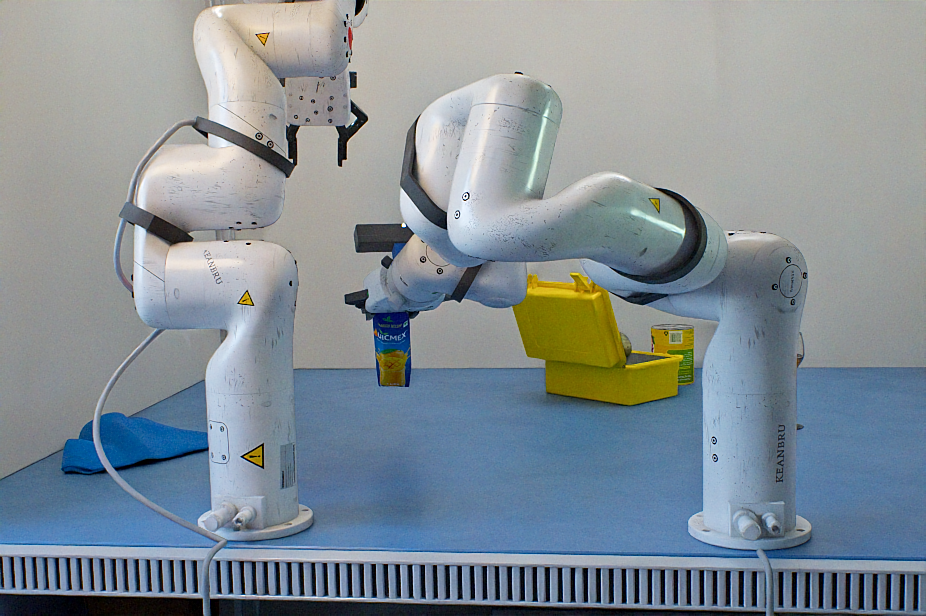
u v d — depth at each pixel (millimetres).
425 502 1423
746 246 1206
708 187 2305
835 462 1568
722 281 1212
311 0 1451
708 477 1254
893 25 2228
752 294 1191
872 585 1160
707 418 1249
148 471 1608
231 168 1289
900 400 1970
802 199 2284
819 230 2286
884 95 2244
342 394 2147
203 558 1246
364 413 1969
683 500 1405
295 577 1236
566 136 2329
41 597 2807
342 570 1229
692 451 1648
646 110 2304
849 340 2301
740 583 1179
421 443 1738
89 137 1853
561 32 2309
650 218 1108
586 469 1562
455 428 1835
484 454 1660
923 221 2259
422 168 1194
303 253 2424
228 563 1248
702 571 1183
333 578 1231
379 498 1445
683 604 1186
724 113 2285
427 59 2348
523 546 1246
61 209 1760
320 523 1346
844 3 2235
